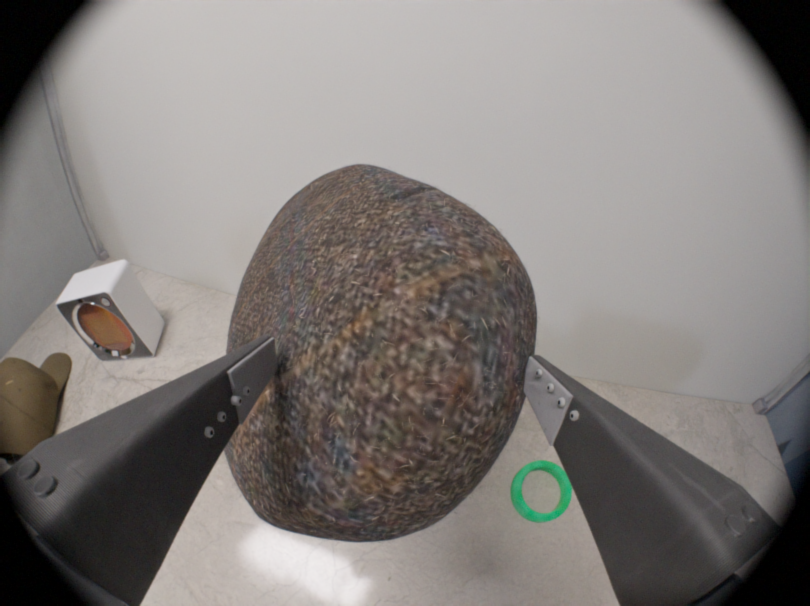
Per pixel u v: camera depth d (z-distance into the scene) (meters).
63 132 0.321
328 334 0.096
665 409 0.344
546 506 0.261
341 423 0.082
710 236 0.206
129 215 0.451
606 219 0.250
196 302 0.482
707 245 0.214
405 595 0.193
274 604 0.168
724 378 0.307
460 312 0.086
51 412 0.220
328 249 0.128
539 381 0.088
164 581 0.147
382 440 0.076
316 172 0.306
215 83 0.247
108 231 0.522
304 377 0.094
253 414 0.103
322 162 0.297
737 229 0.183
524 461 0.307
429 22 0.178
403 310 0.088
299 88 0.243
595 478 0.051
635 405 0.357
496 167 0.255
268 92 0.250
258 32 0.201
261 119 0.274
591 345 0.357
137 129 0.305
